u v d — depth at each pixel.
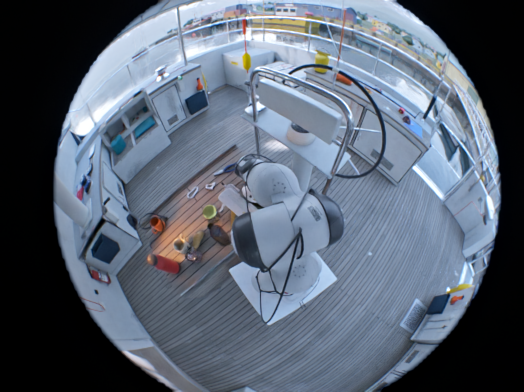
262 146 2.322
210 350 1.097
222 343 1.167
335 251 1.673
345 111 0.580
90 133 1.495
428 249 1.579
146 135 1.933
